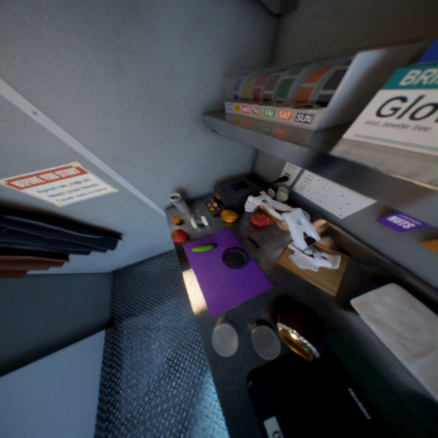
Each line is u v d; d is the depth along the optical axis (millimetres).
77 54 219
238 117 275
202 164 515
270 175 563
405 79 97
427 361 226
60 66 222
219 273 409
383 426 211
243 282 384
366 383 249
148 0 201
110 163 388
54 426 555
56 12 185
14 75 215
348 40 205
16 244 463
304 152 146
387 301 285
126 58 239
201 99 333
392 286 301
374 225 309
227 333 320
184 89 305
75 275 958
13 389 519
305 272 380
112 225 641
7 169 314
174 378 776
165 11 214
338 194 344
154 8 208
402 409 227
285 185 512
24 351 604
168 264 1276
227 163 560
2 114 243
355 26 193
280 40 282
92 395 698
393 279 319
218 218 584
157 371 803
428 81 90
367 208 303
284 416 227
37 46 201
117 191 481
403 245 280
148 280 1191
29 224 414
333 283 354
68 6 185
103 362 812
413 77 94
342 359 272
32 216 445
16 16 178
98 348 827
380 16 173
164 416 691
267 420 226
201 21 234
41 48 203
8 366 551
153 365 822
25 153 301
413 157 106
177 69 274
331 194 361
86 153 343
